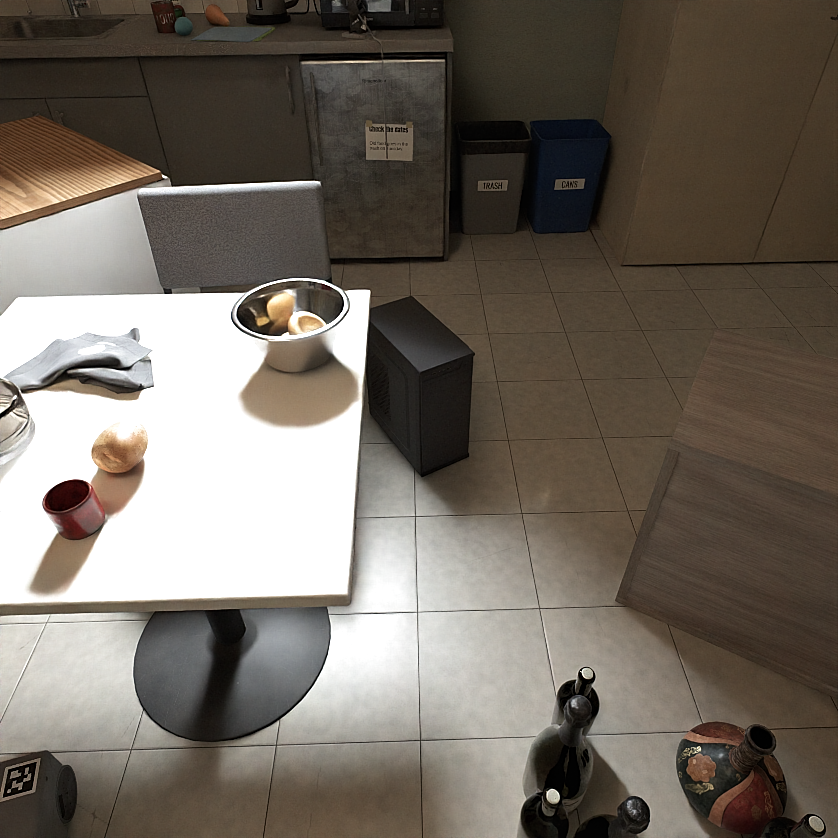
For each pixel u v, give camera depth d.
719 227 2.757
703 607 1.446
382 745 1.326
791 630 1.351
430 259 2.948
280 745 1.327
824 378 1.345
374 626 1.533
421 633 1.518
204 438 0.959
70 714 1.379
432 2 2.378
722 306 2.617
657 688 1.412
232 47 2.300
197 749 1.323
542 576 1.636
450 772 1.285
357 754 1.313
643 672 1.441
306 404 1.017
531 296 2.690
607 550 1.696
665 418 2.095
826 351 2.373
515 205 3.033
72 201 1.549
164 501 0.864
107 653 1.486
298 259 1.632
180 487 0.884
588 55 2.903
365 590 1.609
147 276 1.783
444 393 1.725
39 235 1.529
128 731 1.351
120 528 0.830
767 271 2.837
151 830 1.212
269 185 1.532
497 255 2.972
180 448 0.943
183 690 1.402
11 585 0.765
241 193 1.529
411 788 1.264
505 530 1.750
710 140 2.510
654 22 2.427
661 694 1.402
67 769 1.237
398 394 1.810
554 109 3.054
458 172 3.074
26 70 2.366
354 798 1.251
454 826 1.213
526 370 2.299
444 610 1.564
